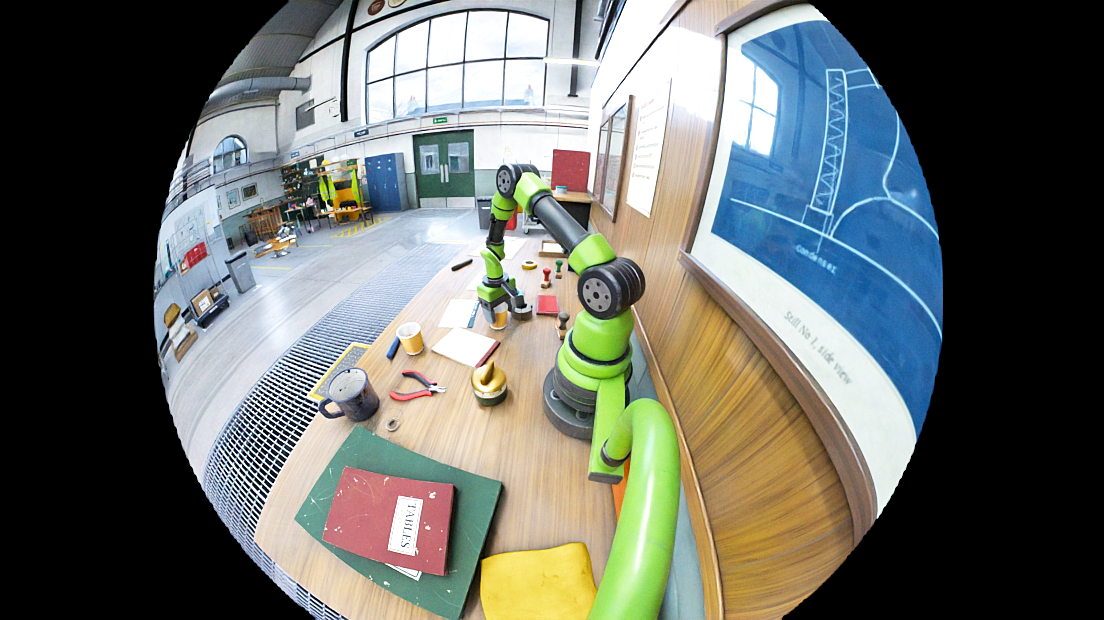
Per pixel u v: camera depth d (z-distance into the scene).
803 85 0.078
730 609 0.063
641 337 0.430
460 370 0.531
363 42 3.700
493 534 0.256
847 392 0.071
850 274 0.078
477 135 5.560
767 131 0.133
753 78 0.127
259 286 2.313
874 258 0.060
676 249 0.327
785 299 0.133
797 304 0.122
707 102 0.215
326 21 2.724
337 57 3.788
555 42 4.176
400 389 0.462
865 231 0.065
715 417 0.201
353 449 0.301
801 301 0.118
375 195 6.021
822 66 0.051
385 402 0.426
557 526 0.273
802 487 0.081
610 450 0.213
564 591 0.183
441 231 4.521
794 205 0.121
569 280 0.963
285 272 2.746
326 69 3.937
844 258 0.082
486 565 0.208
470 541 0.225
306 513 0.178
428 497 0.253
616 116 0.702
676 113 0.300
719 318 0.220
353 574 0.144
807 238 0.112
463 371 0.529
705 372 0.233
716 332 0.223
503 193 0.402
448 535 0.224
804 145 0.099
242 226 4.193
